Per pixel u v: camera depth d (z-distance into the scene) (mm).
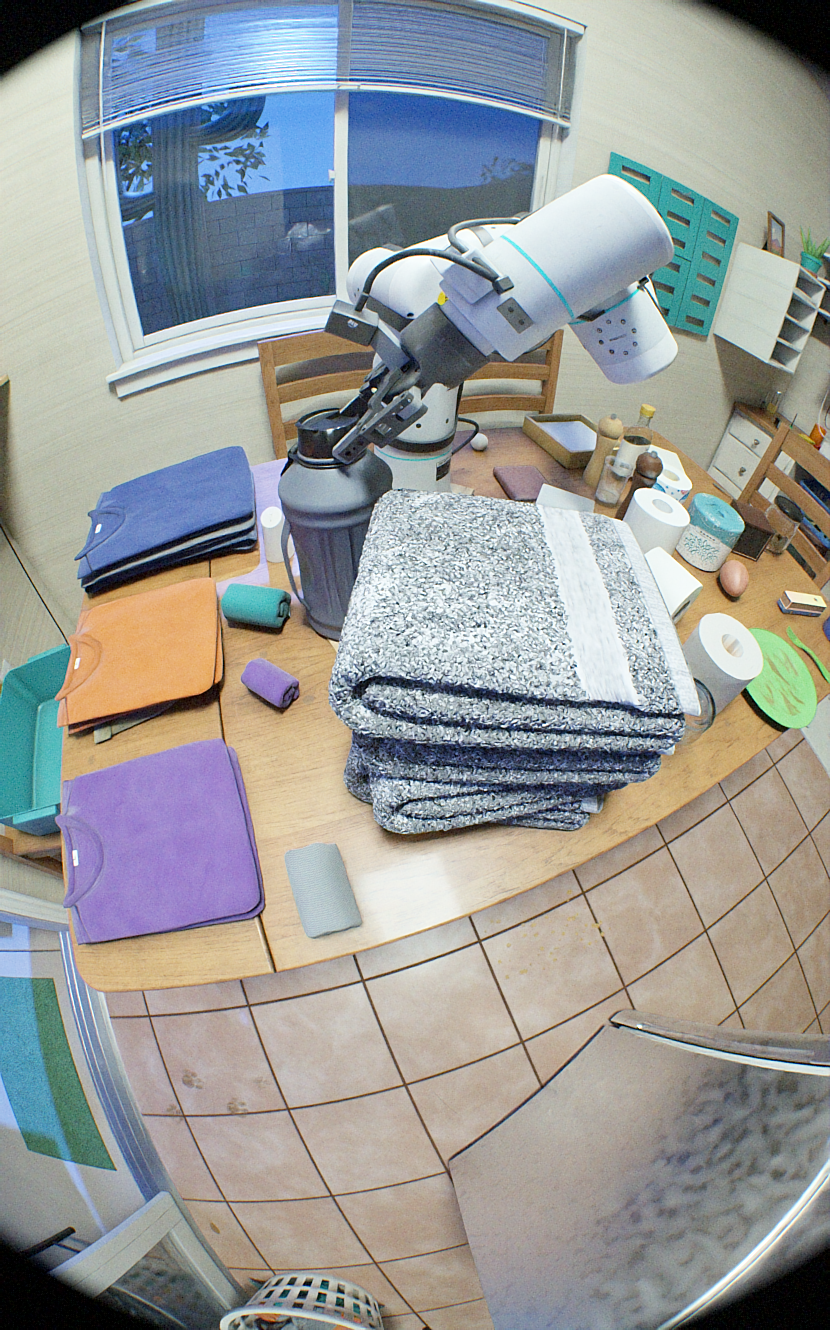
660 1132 326
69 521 1054
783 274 746
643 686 279
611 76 316
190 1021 785
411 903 399
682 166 578
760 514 713
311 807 452
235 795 430
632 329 317
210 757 446
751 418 1508
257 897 369
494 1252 212
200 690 479
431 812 361
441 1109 699
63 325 614
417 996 892
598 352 364
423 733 292
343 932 378
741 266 883
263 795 456
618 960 933
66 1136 417
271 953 360
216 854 390
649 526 631
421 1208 489
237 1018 814
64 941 835
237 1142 580
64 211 373
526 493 763
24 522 964
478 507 389
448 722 297
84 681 484
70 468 930
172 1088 650
